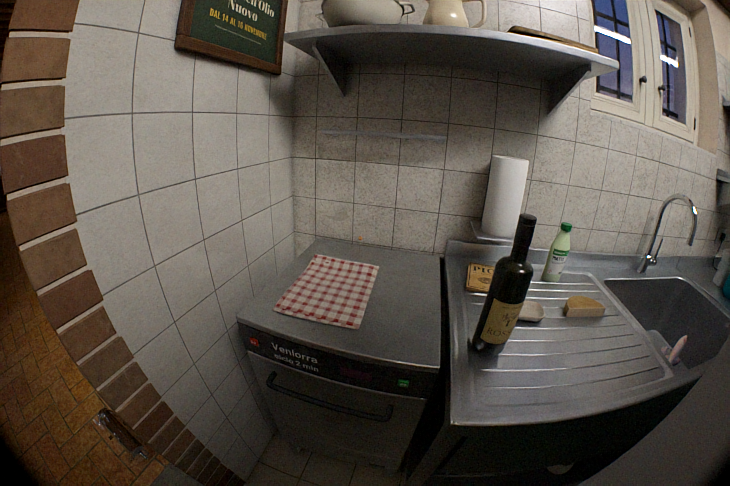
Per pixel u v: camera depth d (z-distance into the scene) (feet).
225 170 1.919
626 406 0.710
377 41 1.837
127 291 1.037
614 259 2.329
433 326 1.709
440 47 1.843
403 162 2.721
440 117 2.519
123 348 0.921
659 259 2.124
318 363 1.547
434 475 1.791
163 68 1.149
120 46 0.806
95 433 1.190
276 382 1.767
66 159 0.648
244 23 1.717
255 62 1.951
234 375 2.018
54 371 1.560
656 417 0.686
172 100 1.286
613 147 2.106
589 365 1.139
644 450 0.235
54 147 0.567
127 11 0.754
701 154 1.641
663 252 2.123
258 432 2.279
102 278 0.872
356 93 2.645
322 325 1.668
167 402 1.146
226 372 1.905
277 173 2.727
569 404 0.896
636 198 2.136
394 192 2.824
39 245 0.495
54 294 0.544
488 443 0.979
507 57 1.791
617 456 1.185
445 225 2.786
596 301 1.698
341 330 1.636
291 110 2.822
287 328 1.593
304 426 1.943
